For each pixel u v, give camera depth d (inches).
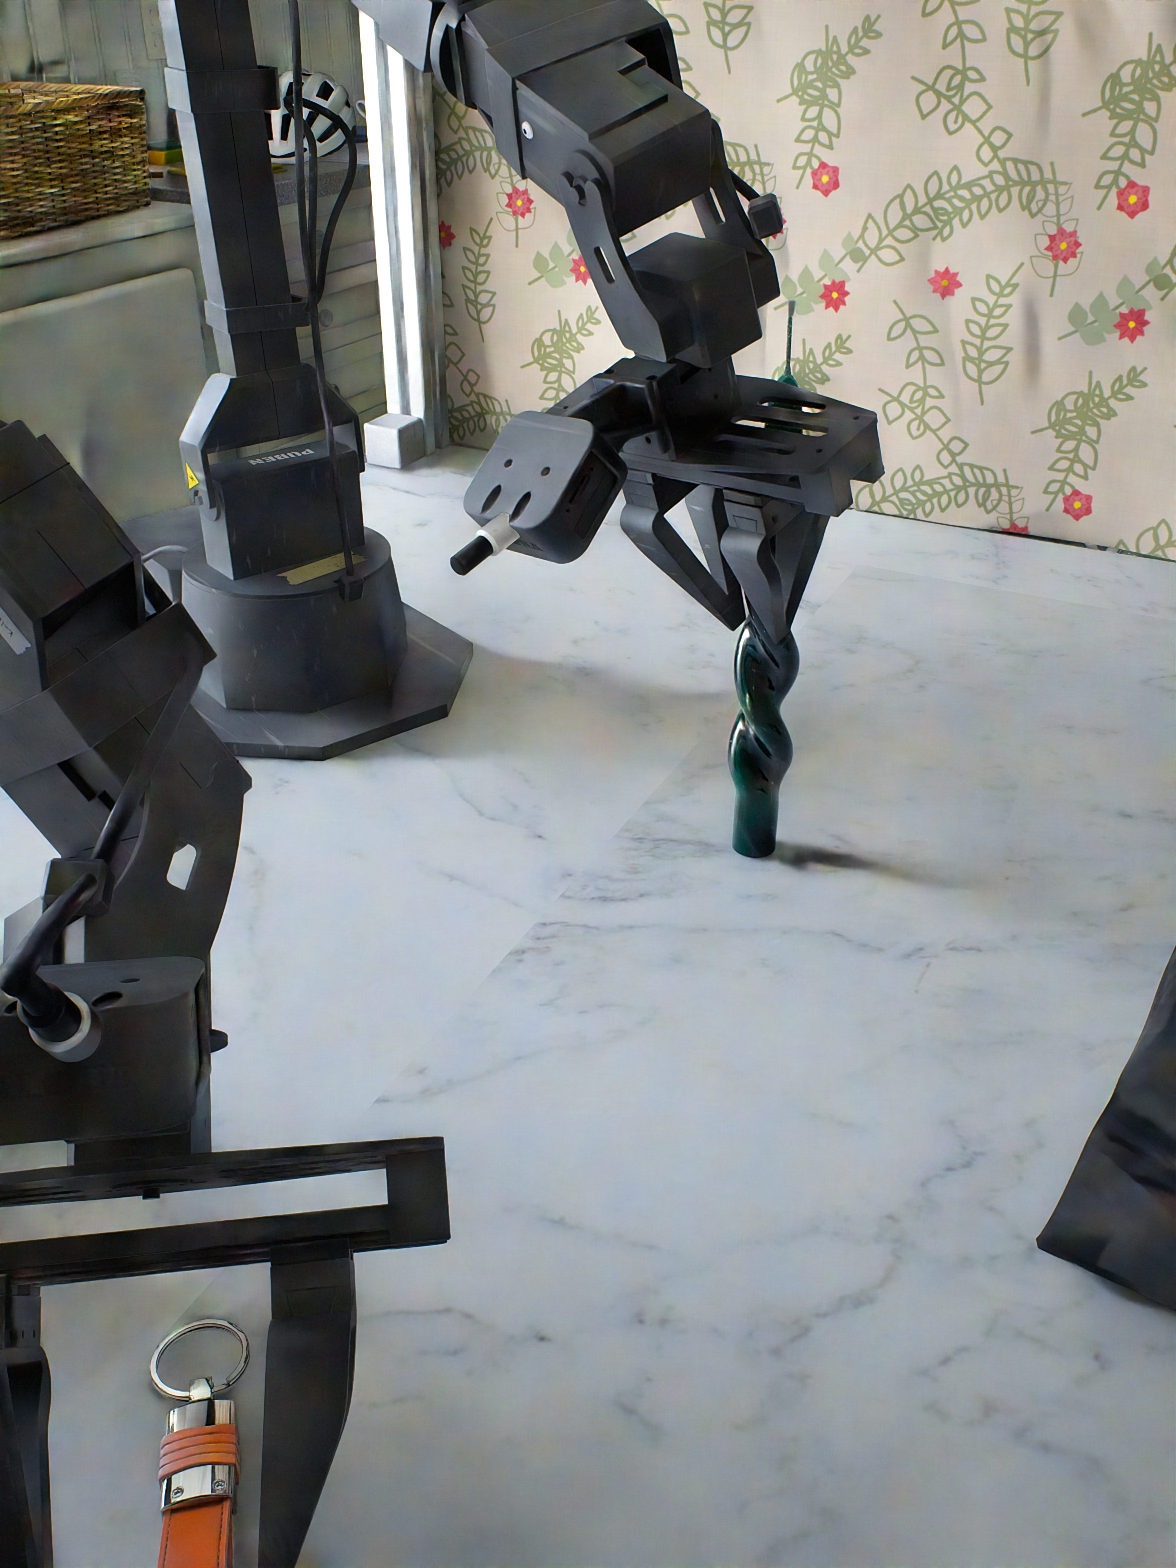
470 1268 19.42
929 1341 18.39
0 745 15.04
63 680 14.25
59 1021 9.71
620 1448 17.10
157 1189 14.39
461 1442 17.17
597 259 20.61
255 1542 16.11
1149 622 37.60
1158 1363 18.10
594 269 20.83
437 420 50.21
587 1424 17.38
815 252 42.33
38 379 79.19
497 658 36.04
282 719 32.48
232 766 15.44
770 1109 22.03
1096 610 38.27
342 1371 13.17
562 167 20.44
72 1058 10.47
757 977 24.83
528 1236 19.89
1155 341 39.28
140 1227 20.18
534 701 34.01
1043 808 29.61
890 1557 15.95
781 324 43.87
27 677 14.24
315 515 32.78
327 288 108.22
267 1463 13.09
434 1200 14.08
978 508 43.59
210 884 14.79
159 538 37.40
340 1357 13.17
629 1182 20.75
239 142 29.23
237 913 26.66
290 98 28.89
